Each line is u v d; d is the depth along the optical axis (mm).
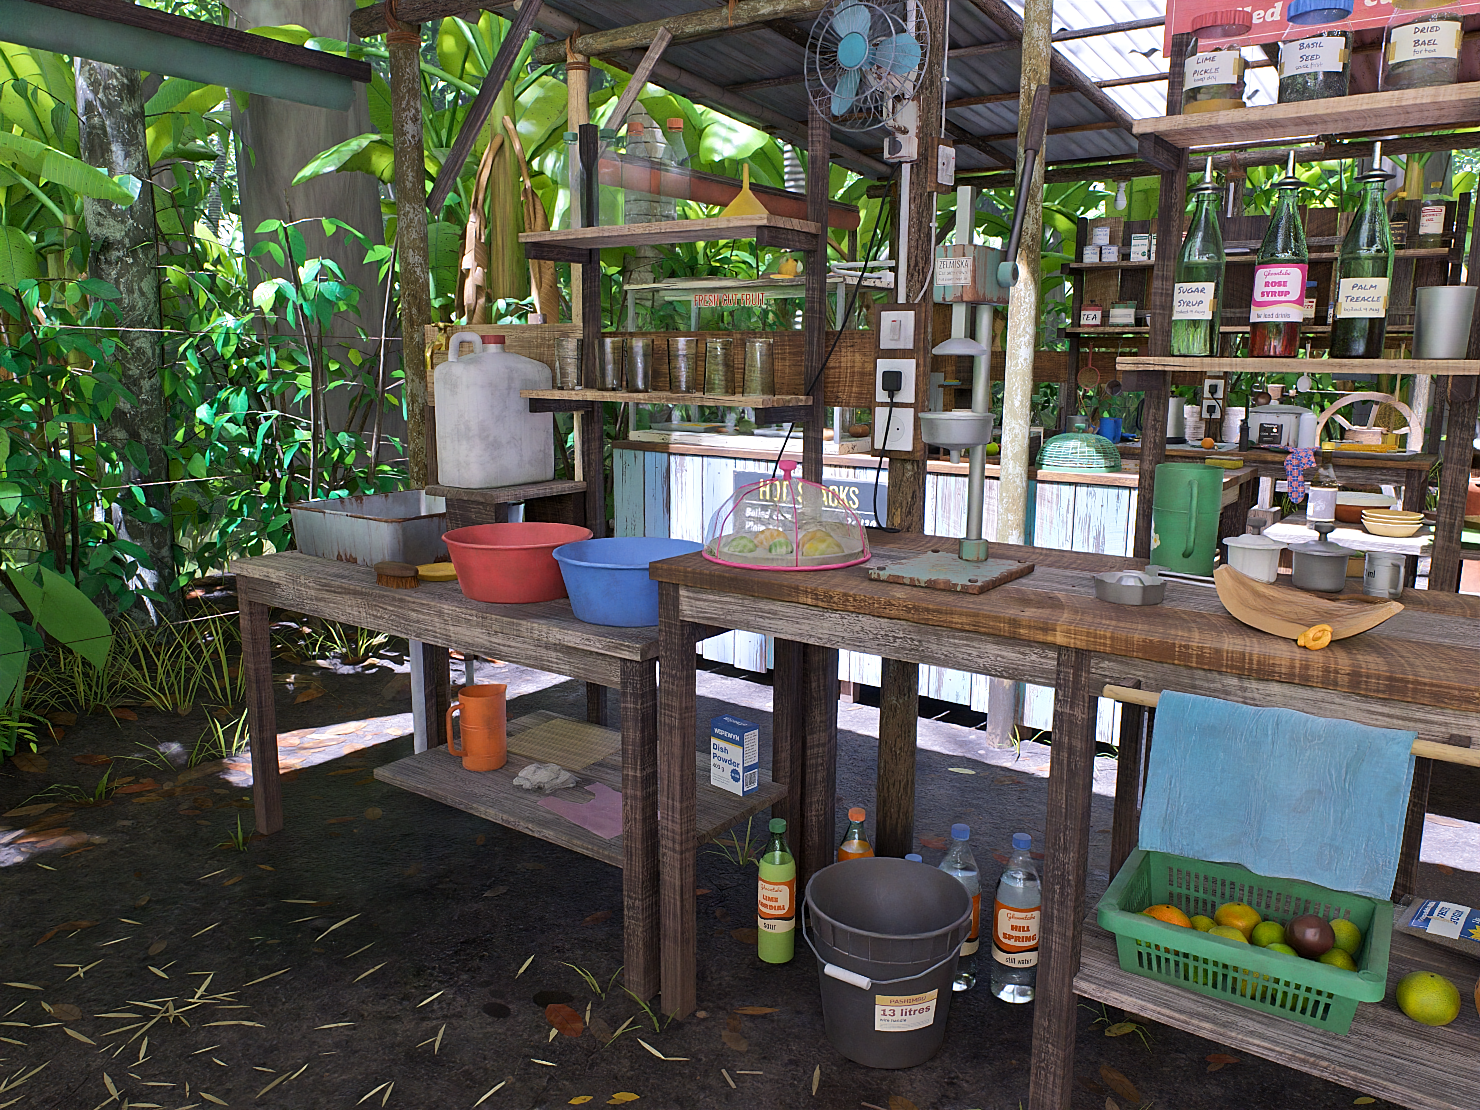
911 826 2387
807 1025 2003
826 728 2330
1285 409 4732
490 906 2422
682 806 1940
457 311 5285
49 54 5530
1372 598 1578
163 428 4033
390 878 2547
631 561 2267
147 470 3868
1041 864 2641
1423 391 6501
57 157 3211
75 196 8360
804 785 2460
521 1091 1819
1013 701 3379
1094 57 4194
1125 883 1639
